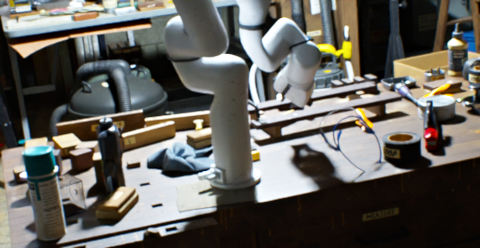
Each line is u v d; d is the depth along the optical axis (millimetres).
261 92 5204
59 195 1803
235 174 1978
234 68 1902
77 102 4143
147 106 4104
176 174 2117
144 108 4083
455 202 2104
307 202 1925
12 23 4376
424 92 2583
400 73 4422
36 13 4680
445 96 2366
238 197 1926
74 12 4431
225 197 1935
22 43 4368
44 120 5954
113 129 1973
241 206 1882
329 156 2129
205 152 2217
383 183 1968
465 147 2091
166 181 2077
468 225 2133
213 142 1985
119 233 1818
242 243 1975
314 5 4819
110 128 1980
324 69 4042
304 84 2090
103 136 1959
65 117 5973
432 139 2075
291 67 2039
